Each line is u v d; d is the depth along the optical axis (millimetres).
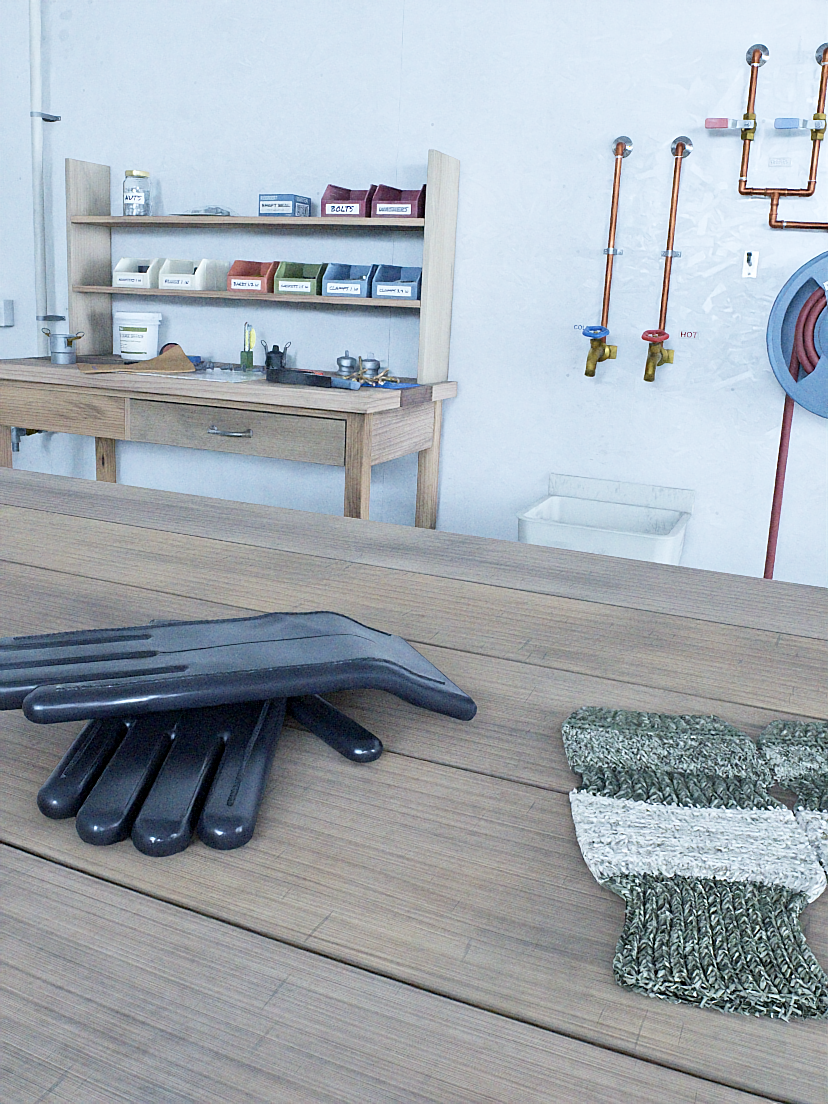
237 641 499
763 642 656
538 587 759
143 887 353
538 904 355
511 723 510
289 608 678
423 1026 291
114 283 2702
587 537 2162
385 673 480
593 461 2447
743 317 2231
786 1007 302
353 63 2468
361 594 718
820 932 344
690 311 2276
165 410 2317
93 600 673
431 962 321
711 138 2174
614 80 2228
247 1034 284
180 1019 288
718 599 751
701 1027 295
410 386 2309
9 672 444
